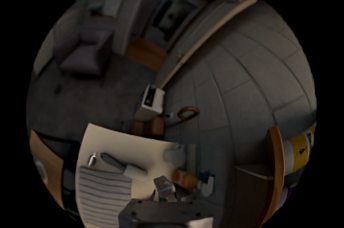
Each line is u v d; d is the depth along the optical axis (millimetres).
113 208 161
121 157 290
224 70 458
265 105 221
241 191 176
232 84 388
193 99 656
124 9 671
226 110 384
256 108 254
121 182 238
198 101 595
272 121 183
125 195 220
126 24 938
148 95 886
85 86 898
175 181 345
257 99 256
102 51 652
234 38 411
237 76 368
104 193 179
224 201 202
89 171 180
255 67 275
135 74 1565
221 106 417
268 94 213
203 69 660
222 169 291
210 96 508
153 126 702
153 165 353
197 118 551
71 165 381
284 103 145
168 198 243
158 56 2356
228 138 328
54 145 383
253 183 157
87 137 236
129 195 230
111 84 1187
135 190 257
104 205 148
